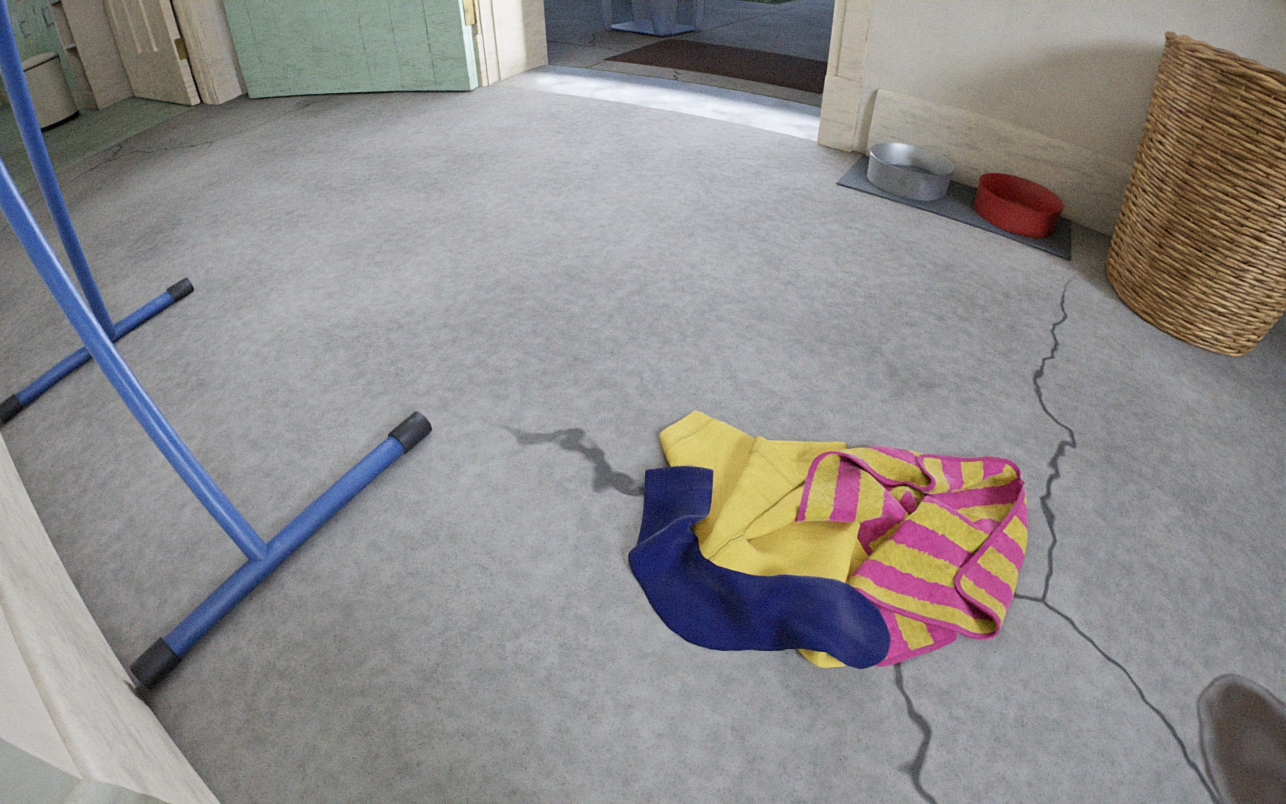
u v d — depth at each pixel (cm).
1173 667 42.3
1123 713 40.2
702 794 39.6
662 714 44.1
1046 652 45.2
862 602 48.1
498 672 46.7
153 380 74.5
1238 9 64.3
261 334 80.8
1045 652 45.2
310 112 165.6
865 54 109.8
